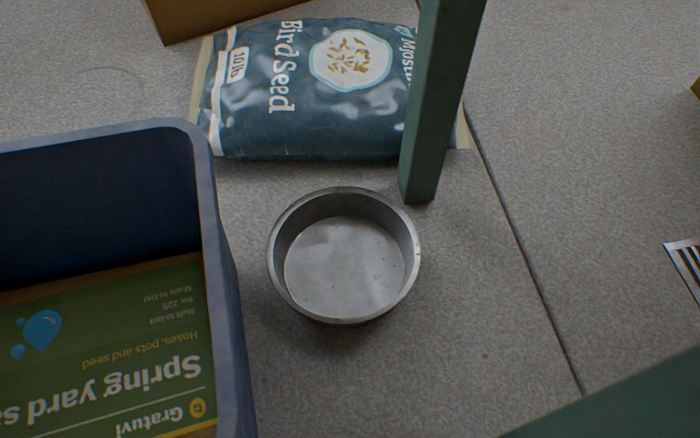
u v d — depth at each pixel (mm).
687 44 842
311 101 634
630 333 576
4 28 818
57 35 813
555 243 635
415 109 515
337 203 619
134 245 524
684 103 770
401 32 708
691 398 190
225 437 286
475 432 516
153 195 469
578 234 643
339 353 554
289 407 523
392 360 552
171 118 410
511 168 695
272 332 565
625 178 692
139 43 808
